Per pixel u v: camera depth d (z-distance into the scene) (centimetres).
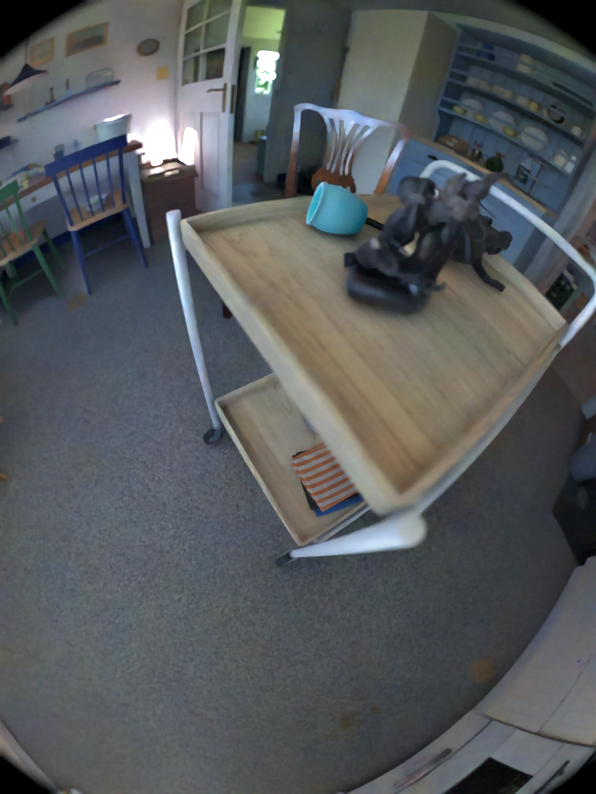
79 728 32.3
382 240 20.9
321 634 73.5
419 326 32.4
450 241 24.2
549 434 124.2
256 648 68.9
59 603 61.3
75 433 94.0
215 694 57.7
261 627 72.8
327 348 28.6
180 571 78.2
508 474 109.0
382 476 19.7
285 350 24.0
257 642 70.0
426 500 23.9
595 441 106.2
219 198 157.2
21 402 95.0
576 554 89.7
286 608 77.0
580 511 102.1
